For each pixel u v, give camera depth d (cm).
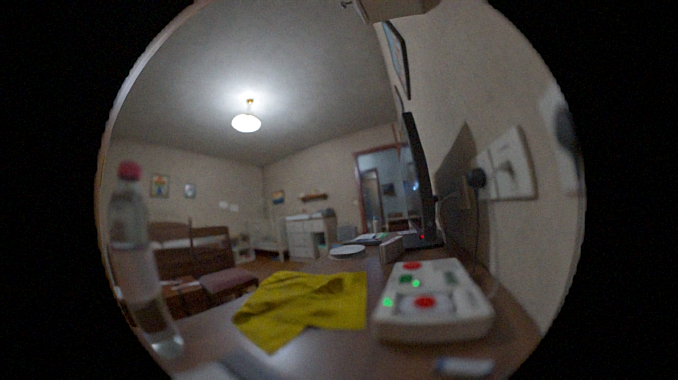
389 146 273.5
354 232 268.4
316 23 79.2
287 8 57.9
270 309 18.5
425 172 29.3
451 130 31.6
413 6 12.7
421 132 74.0
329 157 327.9
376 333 11.8
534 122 6.0
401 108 126.5
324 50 112.2
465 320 8.2
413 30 24.3
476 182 19.8
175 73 67.6
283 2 50.7
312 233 285.7
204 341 8.8
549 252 5.2
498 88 9.6
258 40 82.9
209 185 271.9
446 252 33.4
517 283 10.0
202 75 93.1
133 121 70.2
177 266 81.5
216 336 10.5
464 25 7.6
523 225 10.5
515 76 5.7
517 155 9.9
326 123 259.1
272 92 160.1
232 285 91.0
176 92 91.9
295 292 22.1
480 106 15.5
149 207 143.2
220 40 64.9
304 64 127.2
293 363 9.1
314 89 170.4
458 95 21.3
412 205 46.2
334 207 318.9
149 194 144.6
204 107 141.0
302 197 333.9
